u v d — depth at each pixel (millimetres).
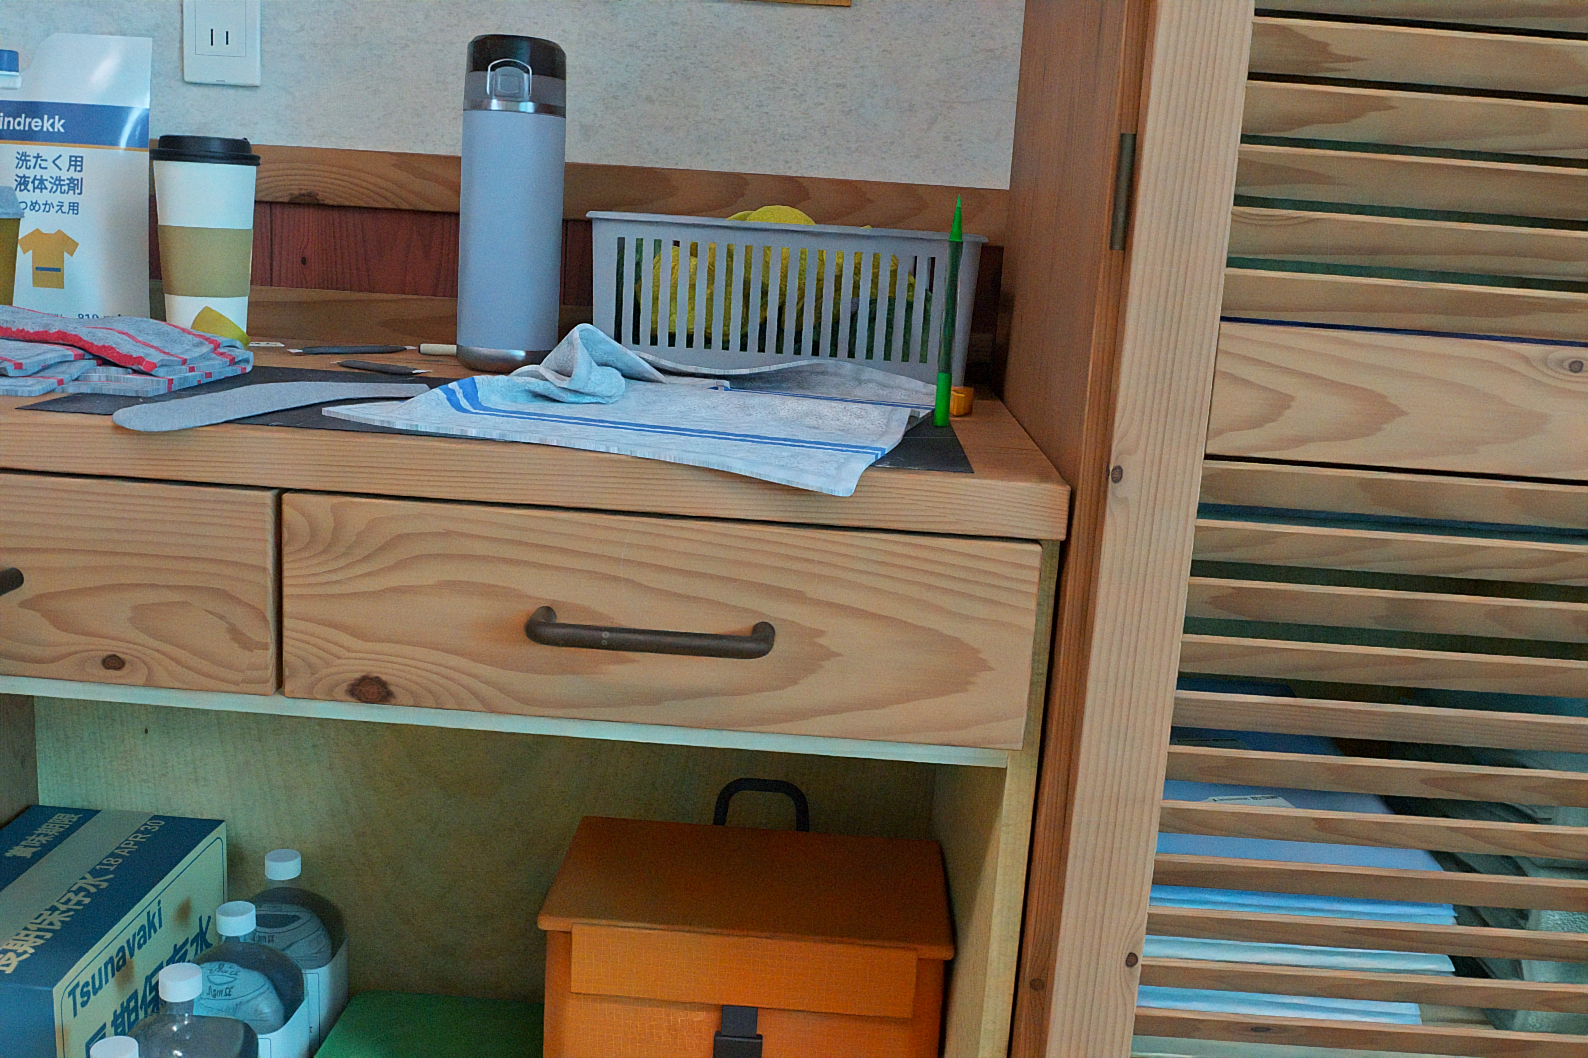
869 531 857
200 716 1426
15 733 1399
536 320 1185
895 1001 1088
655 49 1318
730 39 1314
